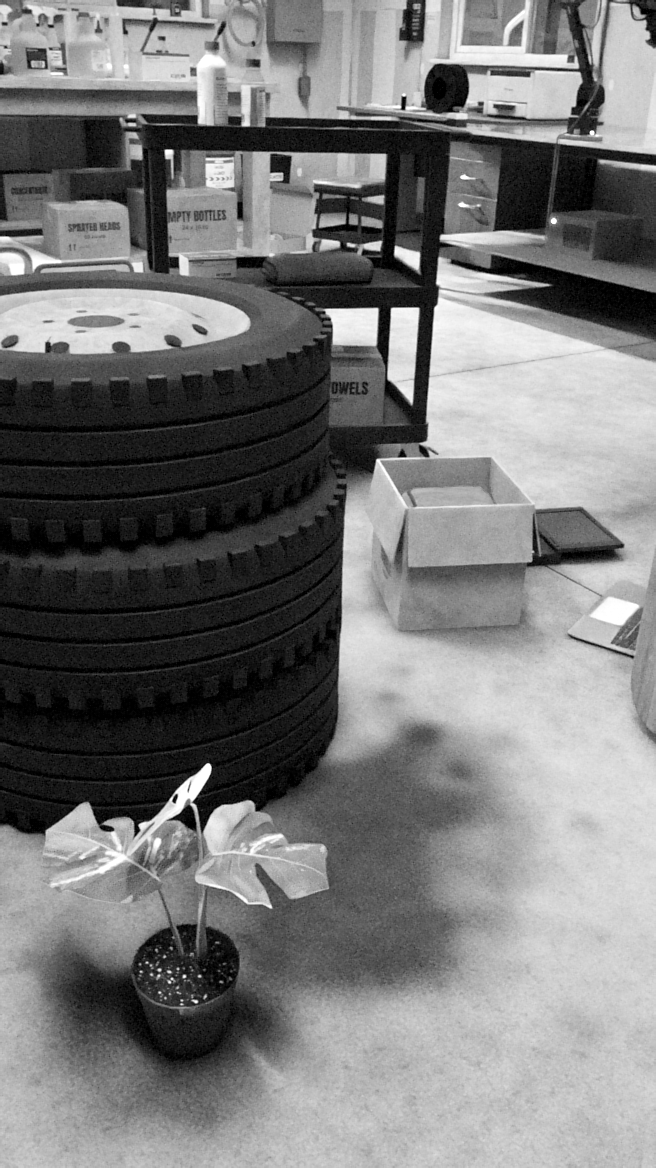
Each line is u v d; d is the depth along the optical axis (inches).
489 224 216.46
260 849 41.20
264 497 54.01
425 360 103.62
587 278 219.95
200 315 63.72
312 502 58.01
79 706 53.09
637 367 155.29
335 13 277.81
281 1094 44.41
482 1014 48.50
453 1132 43.09
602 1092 45.01
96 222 170.11
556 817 61.43
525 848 58.90
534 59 236.96
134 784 56.33
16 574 50.40
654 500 107.35
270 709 58.43
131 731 54.77
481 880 56.47
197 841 44.76
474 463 87.12
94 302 61.93
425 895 55.31
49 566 50.41
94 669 52.57
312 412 55.76
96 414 47.51
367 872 56.73
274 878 40.05
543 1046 47.03
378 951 51.72
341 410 108.54
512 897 55.39
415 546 76.91
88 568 50.38
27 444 47.92
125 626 51.32
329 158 293.63
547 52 321.88
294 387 53.26
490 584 80.42
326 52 280.73
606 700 73.00
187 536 52.51
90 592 50.26
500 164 210.30
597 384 146.18
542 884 56.35
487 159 212.76
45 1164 41.27
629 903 55.28
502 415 131.74
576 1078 45.59
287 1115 43.54
